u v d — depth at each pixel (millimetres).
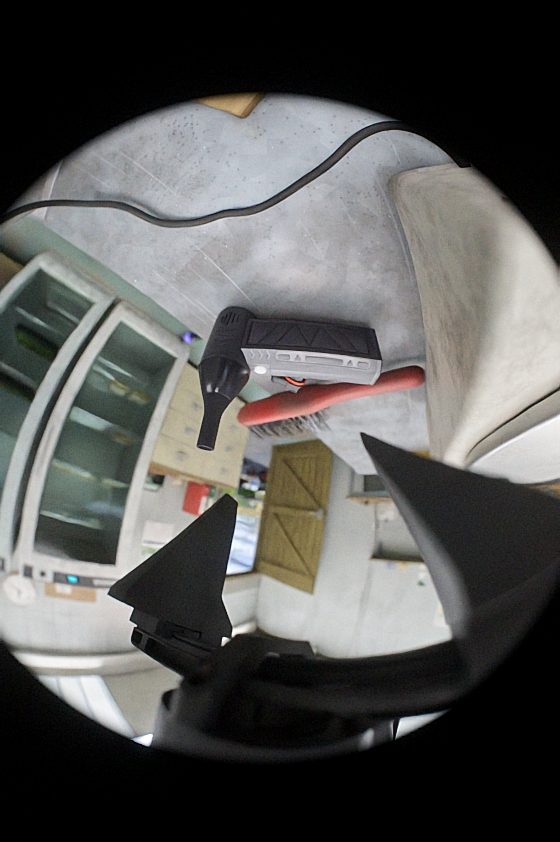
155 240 115
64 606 848
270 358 164
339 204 80
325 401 251
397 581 1718
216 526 102
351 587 1996
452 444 109
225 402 161
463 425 84
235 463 1955
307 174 64
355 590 1949
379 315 156
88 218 81
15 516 565
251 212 92
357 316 164
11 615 442
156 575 68
